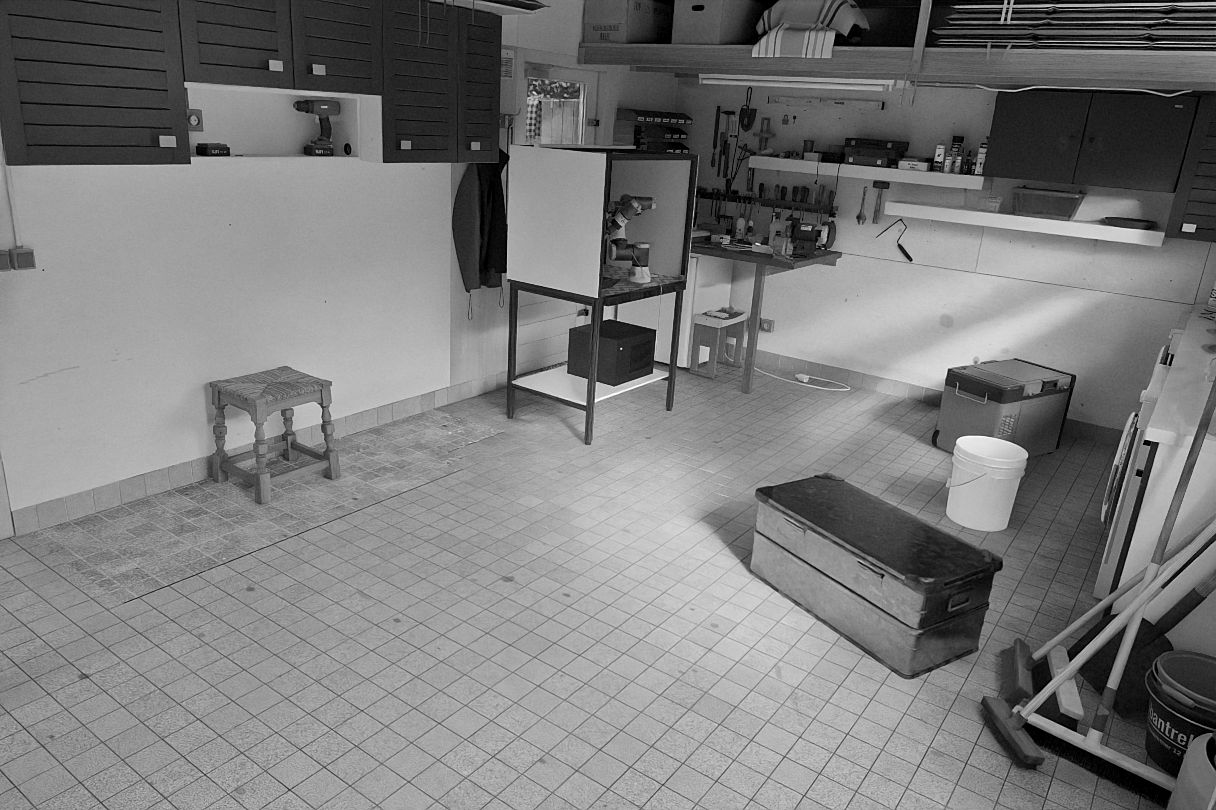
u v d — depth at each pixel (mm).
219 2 3105
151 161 3043
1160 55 3629
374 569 3244
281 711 2467
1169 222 4437
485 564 3332
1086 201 4934
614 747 2414
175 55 3024
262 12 3243
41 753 2255
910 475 4482
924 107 5324
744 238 6182
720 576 3361
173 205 3502
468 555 3390
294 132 3849
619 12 5092
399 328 4643
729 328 6201
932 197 5415
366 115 3867
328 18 3472
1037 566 3609
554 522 3709
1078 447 5067
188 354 3704
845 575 2970
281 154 3781
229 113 3587
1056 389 4710
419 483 4002
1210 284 4683
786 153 5753
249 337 3922
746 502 4032
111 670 2590
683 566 3416
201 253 3645
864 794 2304
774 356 6290
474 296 5057
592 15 5201
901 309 5684
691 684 2705
